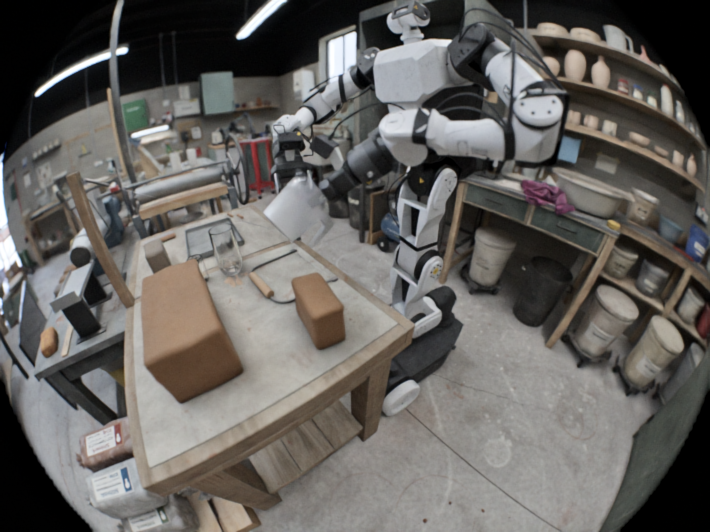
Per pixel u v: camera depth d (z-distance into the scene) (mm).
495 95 1053
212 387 402
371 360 502
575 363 1194
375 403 760
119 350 684
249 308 607
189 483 298
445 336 1248
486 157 381
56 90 1352
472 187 1408
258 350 498
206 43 2707
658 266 936
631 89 752
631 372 913
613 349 1225
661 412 536
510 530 557
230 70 3201
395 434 975
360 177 492
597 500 510
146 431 313
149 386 391
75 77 1533
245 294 653
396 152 462
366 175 489
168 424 335
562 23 871
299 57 3133
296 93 3157
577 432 842
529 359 1267
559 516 533
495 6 1142
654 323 819
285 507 699
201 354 359
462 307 1676
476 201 1424
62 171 2089
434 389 1161
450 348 1189
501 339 1414
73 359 521
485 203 1381
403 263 997
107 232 1071
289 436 793
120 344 682
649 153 752
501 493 701
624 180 1063
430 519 660
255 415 380
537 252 1778
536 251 1783
